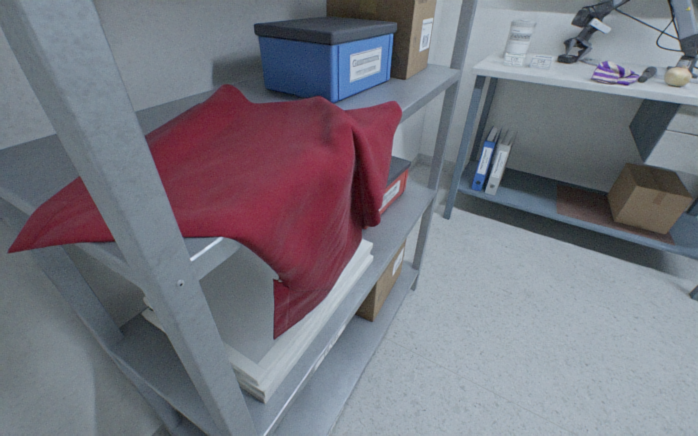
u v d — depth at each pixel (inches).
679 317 56.68
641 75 51.22
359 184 20.78
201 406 22.59
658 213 62.60
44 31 6.12
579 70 57.84
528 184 79.02
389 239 37.73
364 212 22.26
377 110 23.76
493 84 76.36
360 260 32.34
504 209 82.45
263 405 22.75
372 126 21.21
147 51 23.74
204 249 11.57
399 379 46.53
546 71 56.37
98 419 29.99
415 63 33.34
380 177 20.31
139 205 8.84
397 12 29.55
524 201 72.71
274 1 32.46
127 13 21.92
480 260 66.99
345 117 19.29
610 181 77.19
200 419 21.93
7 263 20.56
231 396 16.04
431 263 65.92
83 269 24.67
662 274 65.14
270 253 13.92
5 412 23.01
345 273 30.32
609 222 66.92
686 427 42.32
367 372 47.25
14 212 18.12
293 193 14.91
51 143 18.42
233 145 18.36
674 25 54.65
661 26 60.16
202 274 11.79
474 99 61.27
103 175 7.83
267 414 22.29
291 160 16.63
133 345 26.17
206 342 13.11
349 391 39.67
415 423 41.94
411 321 54.55
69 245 23.32
